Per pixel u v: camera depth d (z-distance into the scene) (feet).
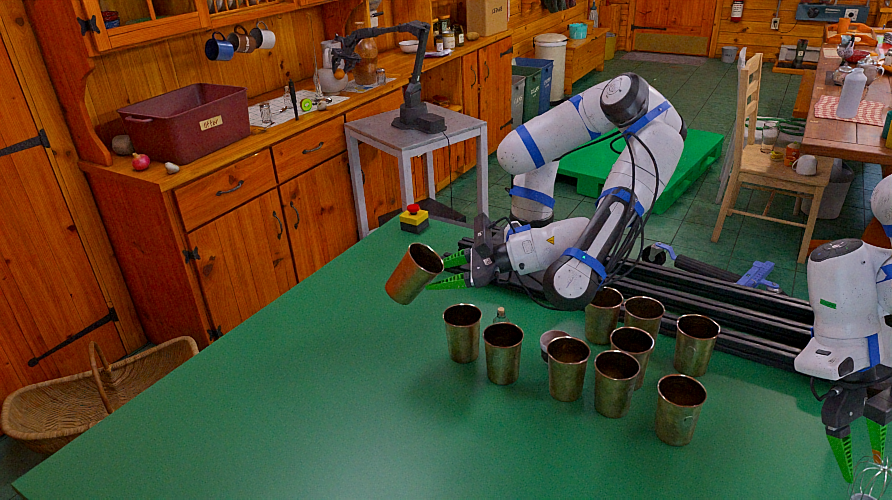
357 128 8.960
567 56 18.774
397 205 11.073
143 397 4.308
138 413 4.168
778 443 3.694
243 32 9.224
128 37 6.630
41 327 7.515
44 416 7.295
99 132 7.632
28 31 6.649
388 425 3.980
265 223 8.290
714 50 22.733
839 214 11.494
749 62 9.655
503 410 4.053
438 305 5.152
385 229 6.410
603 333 4.537
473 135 8.895
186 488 3.598
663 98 4.000
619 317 4.810
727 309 4.731
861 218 11.317
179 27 7.141
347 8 10.231
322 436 3.920
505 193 12.977
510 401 4.123
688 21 22.824
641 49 24.160
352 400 4.198
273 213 8.373
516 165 4.671
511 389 4.225
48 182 7.209
